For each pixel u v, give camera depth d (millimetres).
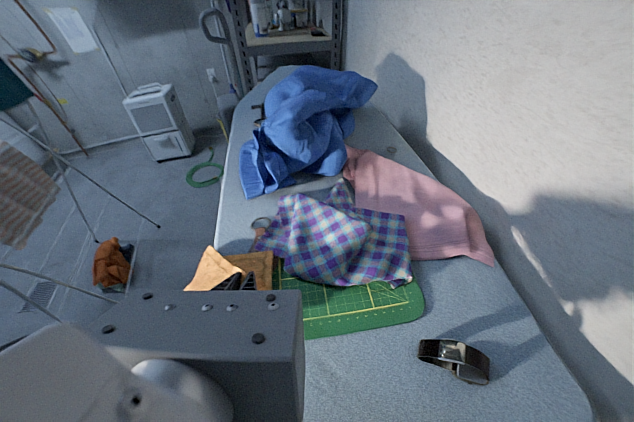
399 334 226
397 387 193
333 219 300
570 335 228
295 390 95
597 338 202
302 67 408
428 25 402
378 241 291
